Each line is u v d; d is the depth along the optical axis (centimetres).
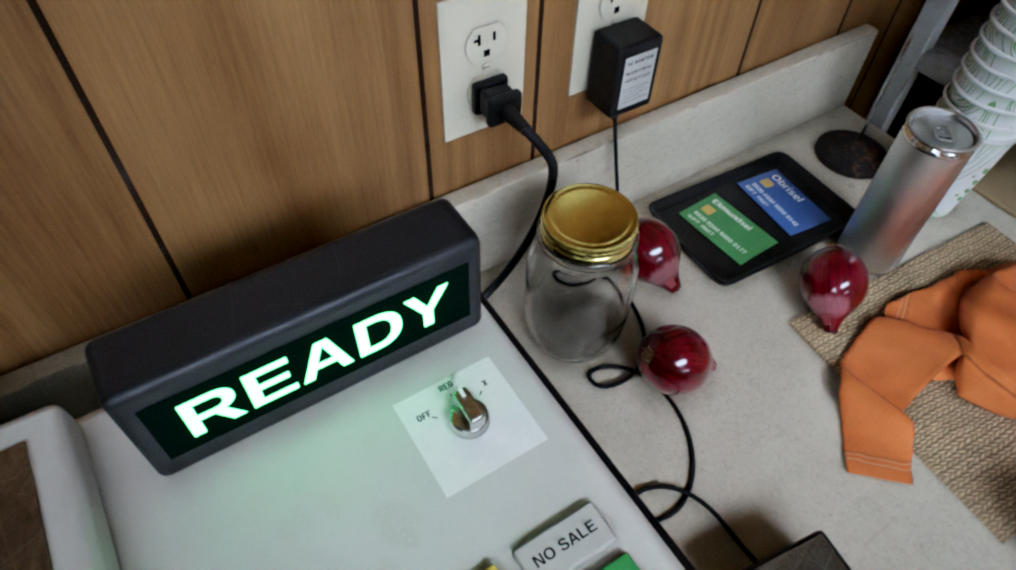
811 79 76.2
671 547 39.8
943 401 58.1
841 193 74.6
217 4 38.6
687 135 70.0
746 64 71.2
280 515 33.4
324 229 54.4
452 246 34.7
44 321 46.1
